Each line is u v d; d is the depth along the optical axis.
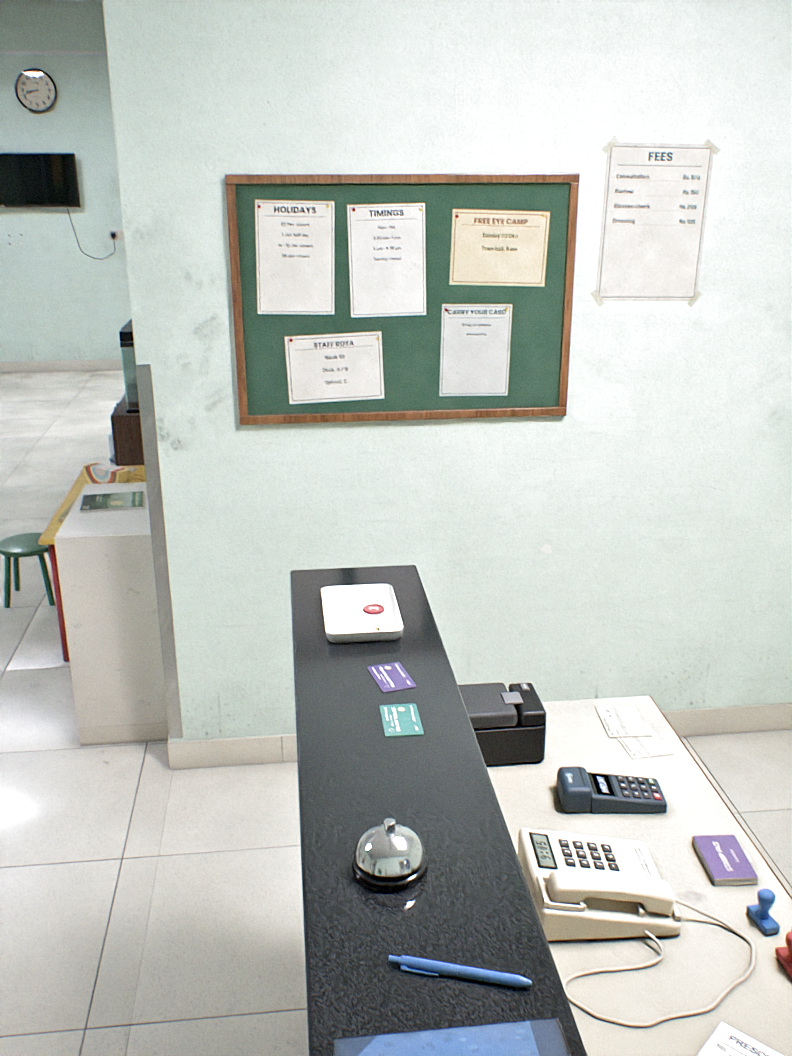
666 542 3.203
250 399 2.881
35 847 2.902
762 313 2.983
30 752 3.366
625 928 1.486
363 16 2.592
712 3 2.677
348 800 1.279
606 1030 1.341
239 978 2.437
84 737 3.391
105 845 2.910
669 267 2.903
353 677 1.582
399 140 2.704
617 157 2.783
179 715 3.212
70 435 7.223
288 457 2.967
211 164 2.670
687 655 3.354
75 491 4.303
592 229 2.842
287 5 2.563
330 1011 0.963
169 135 2.635
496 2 2.616
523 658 3.287
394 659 1.639
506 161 2.754
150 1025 2.305
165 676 3.160
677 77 2.730
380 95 2.660
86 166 8.827
